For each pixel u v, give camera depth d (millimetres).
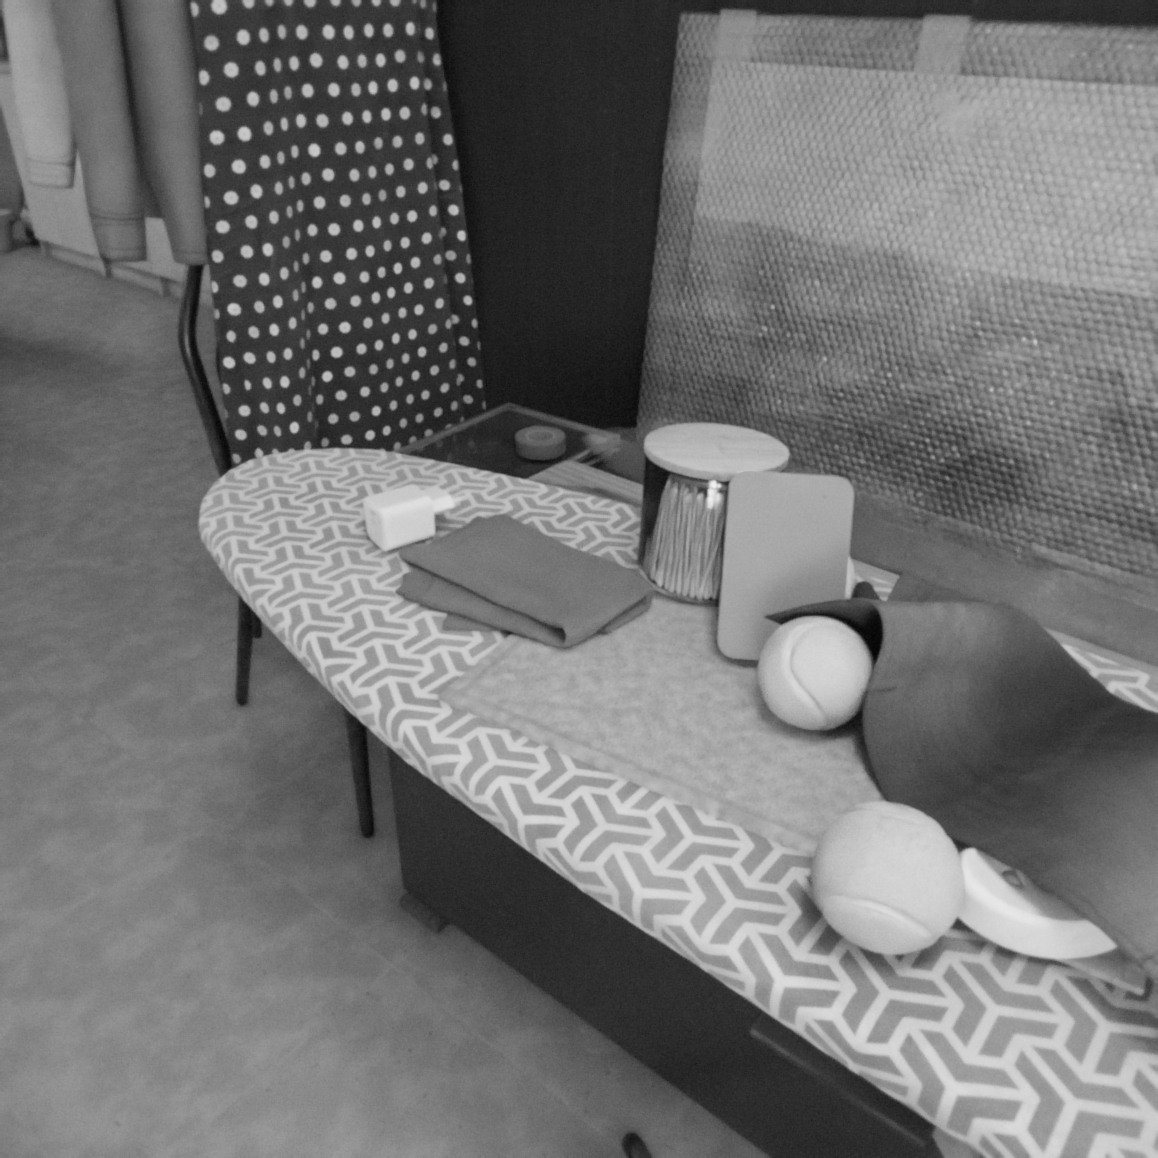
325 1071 1324
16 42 1208
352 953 1485
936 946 466
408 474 908
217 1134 1250
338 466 921
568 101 1436
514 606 690
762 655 588
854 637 575
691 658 658
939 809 525
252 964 1467
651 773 561
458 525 824
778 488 637
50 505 2736
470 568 739
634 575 705
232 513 838
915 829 440
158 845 1666
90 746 1879
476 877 1382
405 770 1394
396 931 1521
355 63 1248
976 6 1061
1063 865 445
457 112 1572
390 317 1426
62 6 1105
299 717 1960
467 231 1657
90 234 4715
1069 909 449
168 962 1468
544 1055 1347
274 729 1928
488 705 613
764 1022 493
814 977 451
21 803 1748
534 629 672
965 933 473
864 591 672
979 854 472
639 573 752
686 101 1257
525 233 1584
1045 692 603
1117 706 588
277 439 1336
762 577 640
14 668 2089
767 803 542
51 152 1276
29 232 5376
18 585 2374
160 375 3642
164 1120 1265
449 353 1529
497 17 1453
